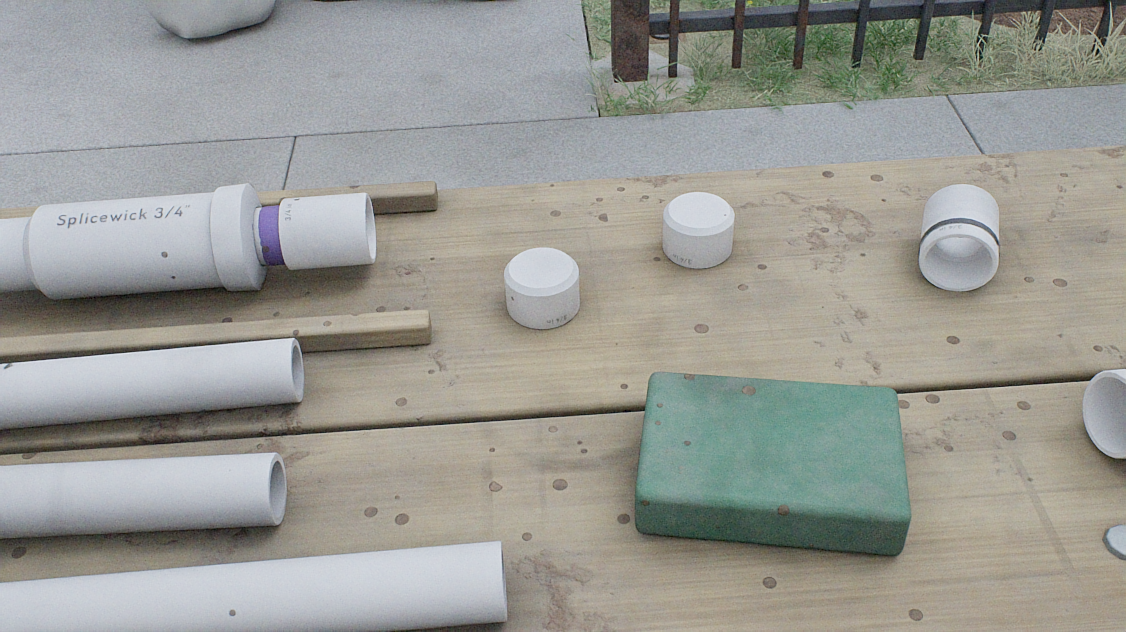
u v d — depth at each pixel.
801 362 0.469
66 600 0.362
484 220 0.554
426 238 0.545
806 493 0.385
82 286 0.497
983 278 0.491
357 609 0.362
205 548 0.408
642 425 0.445
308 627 0.363
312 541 0.408
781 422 0.410
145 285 0.500
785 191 0.562
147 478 0.400
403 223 0.555
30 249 0.488
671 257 0.522
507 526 0.410
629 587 0.387
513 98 2.135
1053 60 2.191
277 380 0.445
